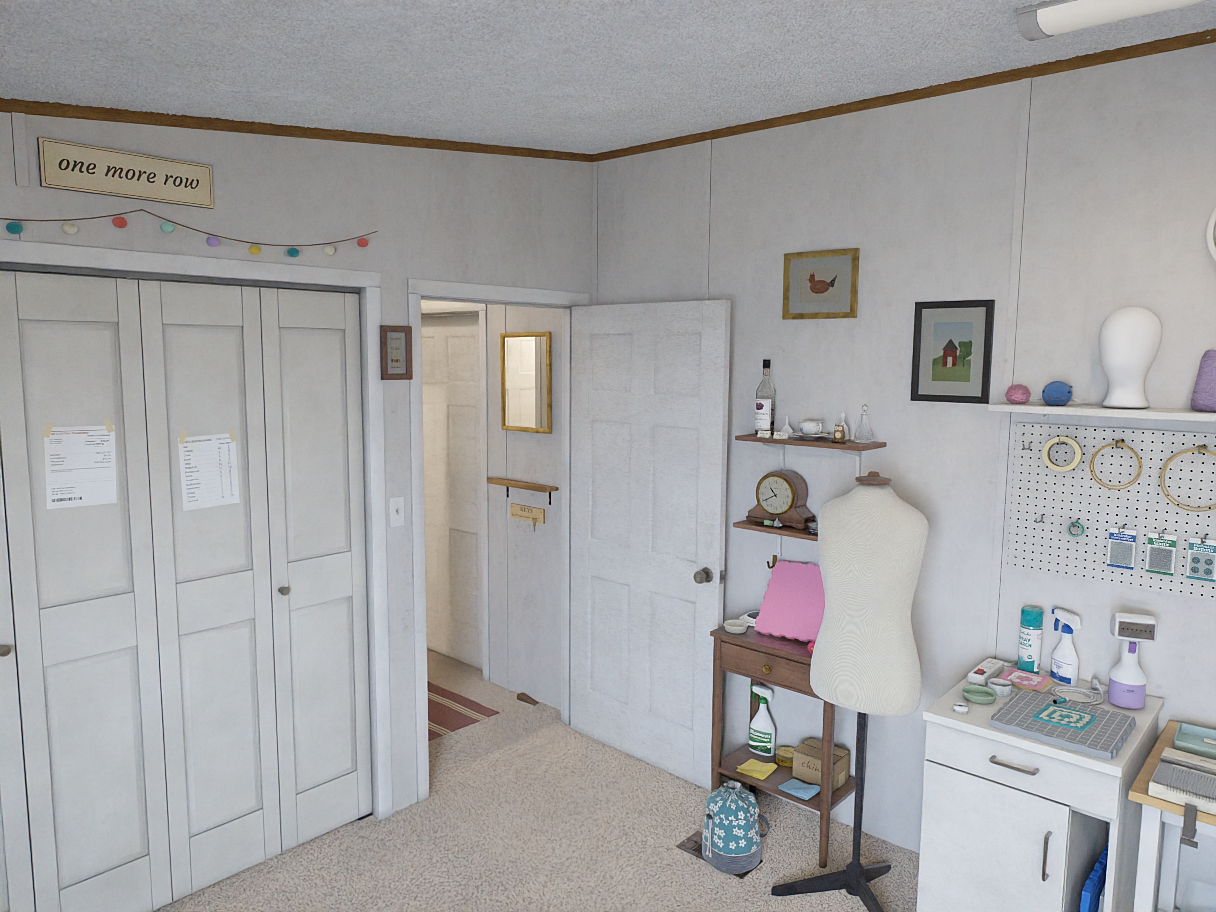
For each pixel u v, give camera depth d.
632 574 3.727
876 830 3.213
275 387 2.886
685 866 3.016
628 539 3.738
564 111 2.877
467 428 4.754
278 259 2.818
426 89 2.433
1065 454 2.655
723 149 3.419
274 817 3.015
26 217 2.287
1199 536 2.439
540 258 3.694
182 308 2.640
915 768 3.090
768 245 3.318
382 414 3.153
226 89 2.287
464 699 4.435
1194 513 2.443
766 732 3.368
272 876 2.937
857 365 3.113
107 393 2.504
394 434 3.213
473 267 3.426
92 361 2.467
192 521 2.718
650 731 3.726
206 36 1.828
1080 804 2.190
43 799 2.466
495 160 3.464
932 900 2.478
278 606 2.960
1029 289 2.705
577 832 3.223
